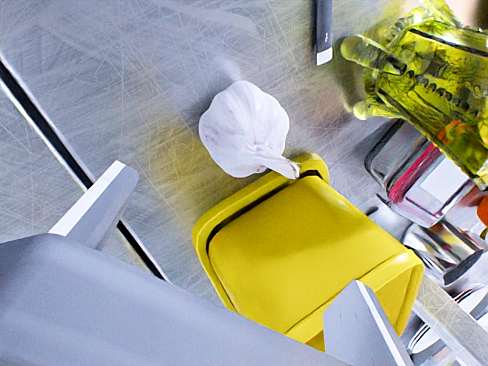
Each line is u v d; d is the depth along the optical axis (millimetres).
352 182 410
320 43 261
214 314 67
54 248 61
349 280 266
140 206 275
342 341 130
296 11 242
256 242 304
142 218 283
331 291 264
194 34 216
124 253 296
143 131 238
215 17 217
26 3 168
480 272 1100
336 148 356
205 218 313
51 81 193
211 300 409
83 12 181
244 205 321
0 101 186
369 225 295
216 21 218
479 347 373
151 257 316
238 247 306
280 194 329
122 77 210
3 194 216
